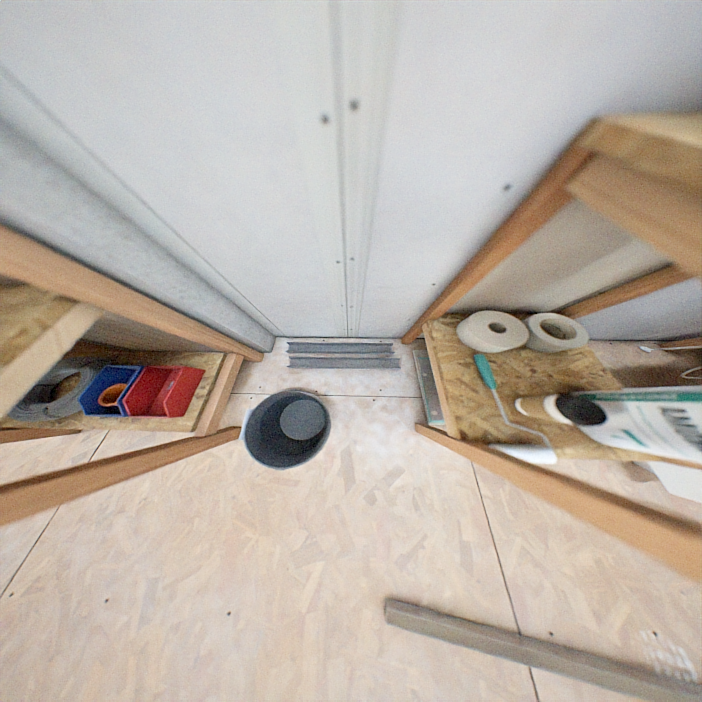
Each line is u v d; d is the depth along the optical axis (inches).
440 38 4.95
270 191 8.76
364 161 7.55
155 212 9.91
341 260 13.08
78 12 4.71
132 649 14.77
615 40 4.92
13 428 19.10
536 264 13.08
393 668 13.98
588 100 5.91
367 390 25.50
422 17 4.68
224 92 5.91
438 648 14.39
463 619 15.06
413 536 17.74
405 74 5.51
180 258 13.26
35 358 8.90
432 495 19.32
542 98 5.89
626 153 5.35
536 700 13.14
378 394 25.16
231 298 18.65
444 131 6.67
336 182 8.31
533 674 13.68
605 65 5.29
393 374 26.65
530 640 14.33
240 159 7.59
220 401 19.72
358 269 13.96
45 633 15.31
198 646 14.76
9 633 15.36
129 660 14.50
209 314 16.23
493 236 10.56
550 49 5.07
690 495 15.82
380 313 21.25
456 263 13.15
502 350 16.84
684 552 4.40
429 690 13.46
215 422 19.04
